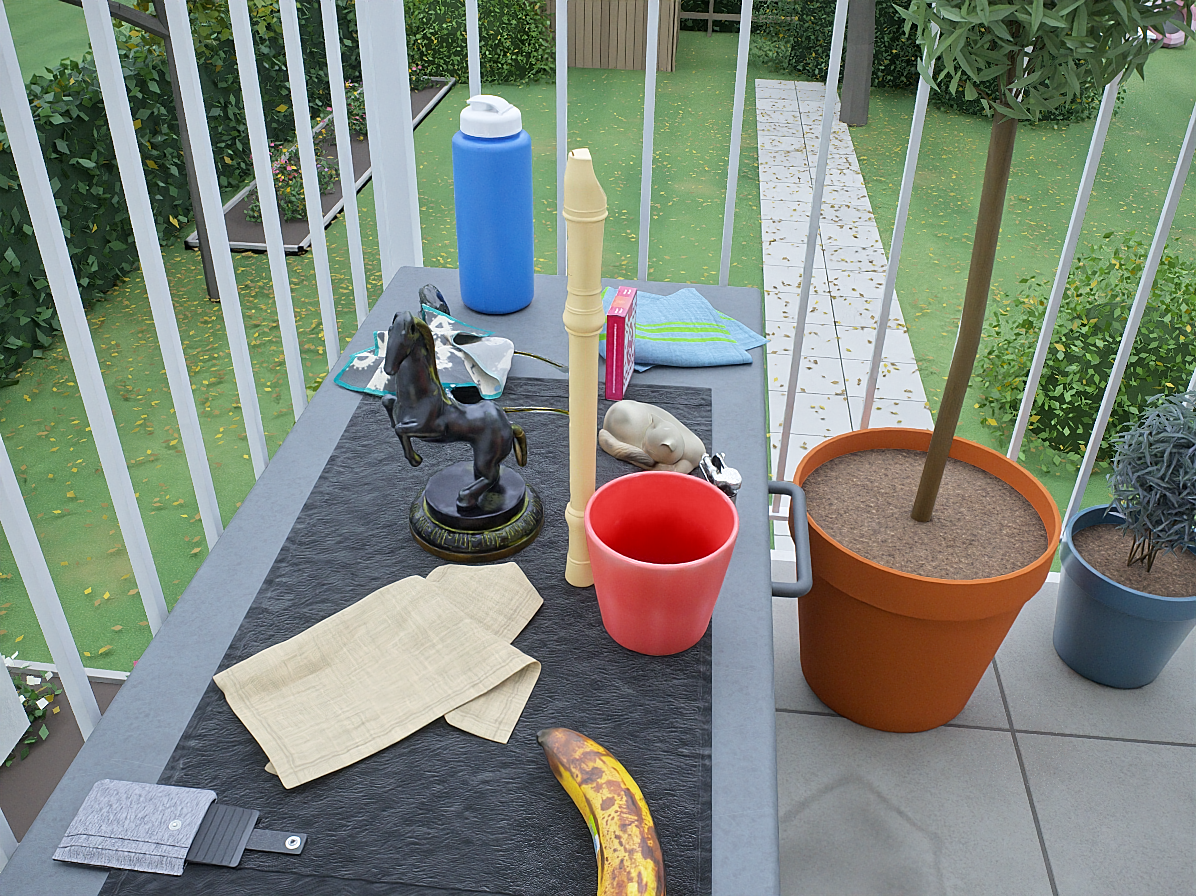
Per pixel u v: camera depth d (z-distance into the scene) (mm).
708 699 706
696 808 632
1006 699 1433
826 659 1362
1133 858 1221
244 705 688
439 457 941
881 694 1331
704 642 751
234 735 671
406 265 1435
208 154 843
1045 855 1225
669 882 589
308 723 670
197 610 774
